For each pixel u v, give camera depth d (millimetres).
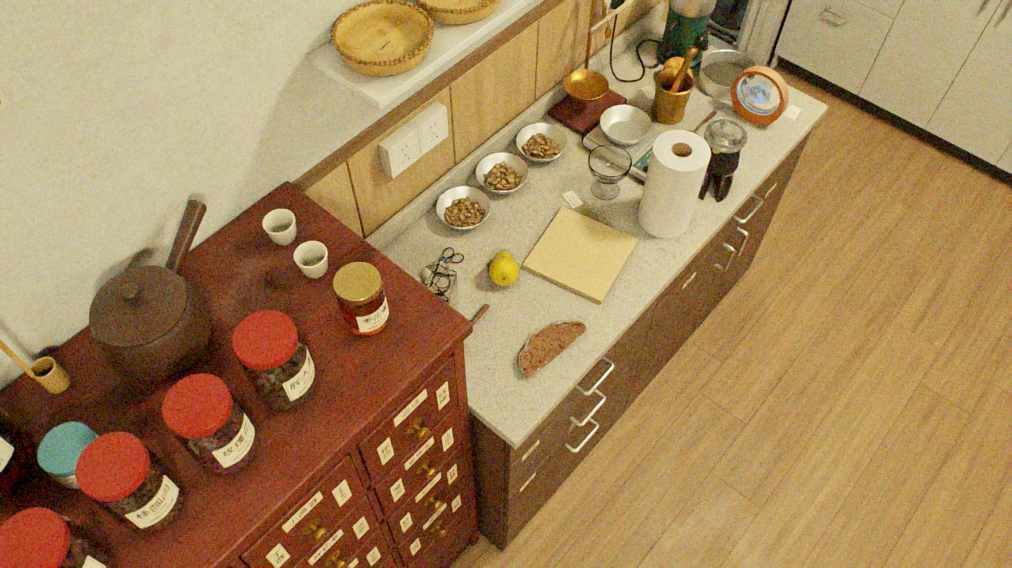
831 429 2462
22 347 1192
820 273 2807
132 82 1082
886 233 2910
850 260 2839
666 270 1774
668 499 2337
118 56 1043
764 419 2483
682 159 1656
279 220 1357
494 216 1866
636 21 2192
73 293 1211
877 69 3074
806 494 2342
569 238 1811
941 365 2590
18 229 1072
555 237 1813
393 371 1213
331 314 1273
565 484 2365
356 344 1240
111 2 992
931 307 2722
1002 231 2915
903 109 3106
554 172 1946
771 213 2424
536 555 2245
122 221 1207
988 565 2216
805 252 2861
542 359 1630
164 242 1301
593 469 2392
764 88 1963
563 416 1785
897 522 2291
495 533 2156
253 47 1213
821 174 3080
